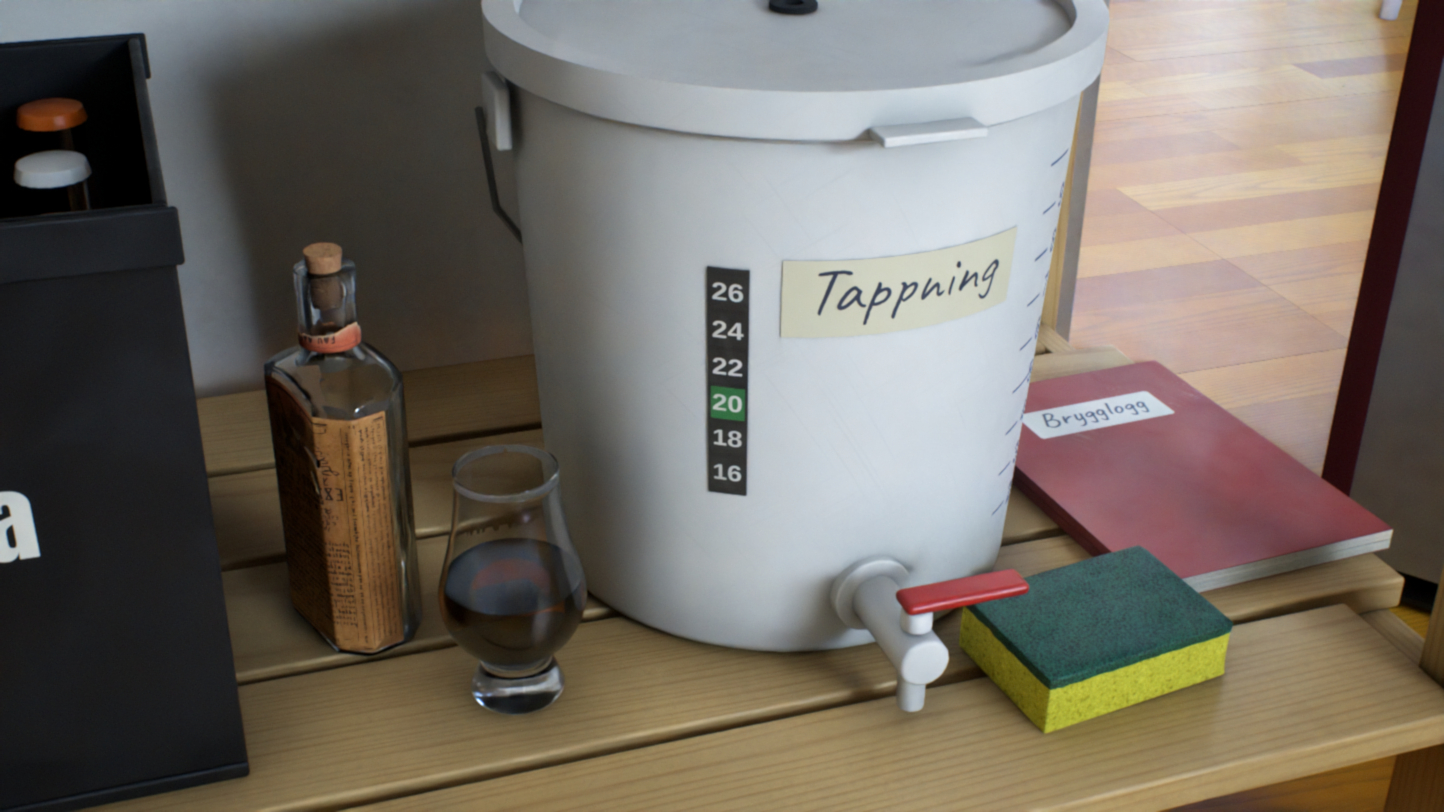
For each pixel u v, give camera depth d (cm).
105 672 67.9
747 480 75.3
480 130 76.2
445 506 91.9
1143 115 202.6
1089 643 76.3
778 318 71.0
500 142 74.5
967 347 74.5
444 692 77.6
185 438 64.6
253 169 103.8
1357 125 200.2
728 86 65.6
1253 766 74.3
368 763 73.2
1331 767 76.1
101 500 64.6
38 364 61.5
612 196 70.9
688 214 69.4
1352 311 153.9
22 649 66.3
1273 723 76.4
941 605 73.2
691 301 71.4
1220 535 88.0
